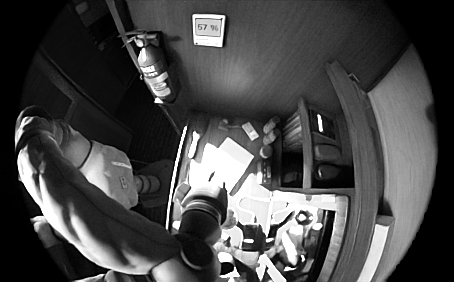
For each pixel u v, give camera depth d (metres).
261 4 0.158
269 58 0.307
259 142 0.650
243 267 0.420
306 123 0.385
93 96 0.901
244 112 0.628
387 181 0.129
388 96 0.148
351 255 0.084
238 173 0.576
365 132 0.143
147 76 0.306
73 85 0.376
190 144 0.606
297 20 0.170
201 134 0.610
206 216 0.135
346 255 0.093
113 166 0.403
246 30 0.234
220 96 0.530
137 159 1.275
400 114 0.105
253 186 0.572
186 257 0.069
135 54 0.274
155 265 0.057
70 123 0.422
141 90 1.598
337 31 0.146
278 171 0.542
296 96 0.437
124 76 1.410
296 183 0.535
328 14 0.119
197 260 0.072
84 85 0.706
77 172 0.061
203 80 0.443
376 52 0.116
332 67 0.229
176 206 0.502
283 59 0.297
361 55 0.161
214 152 0.607
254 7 0.169
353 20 0.092
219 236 0.121
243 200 0.546
